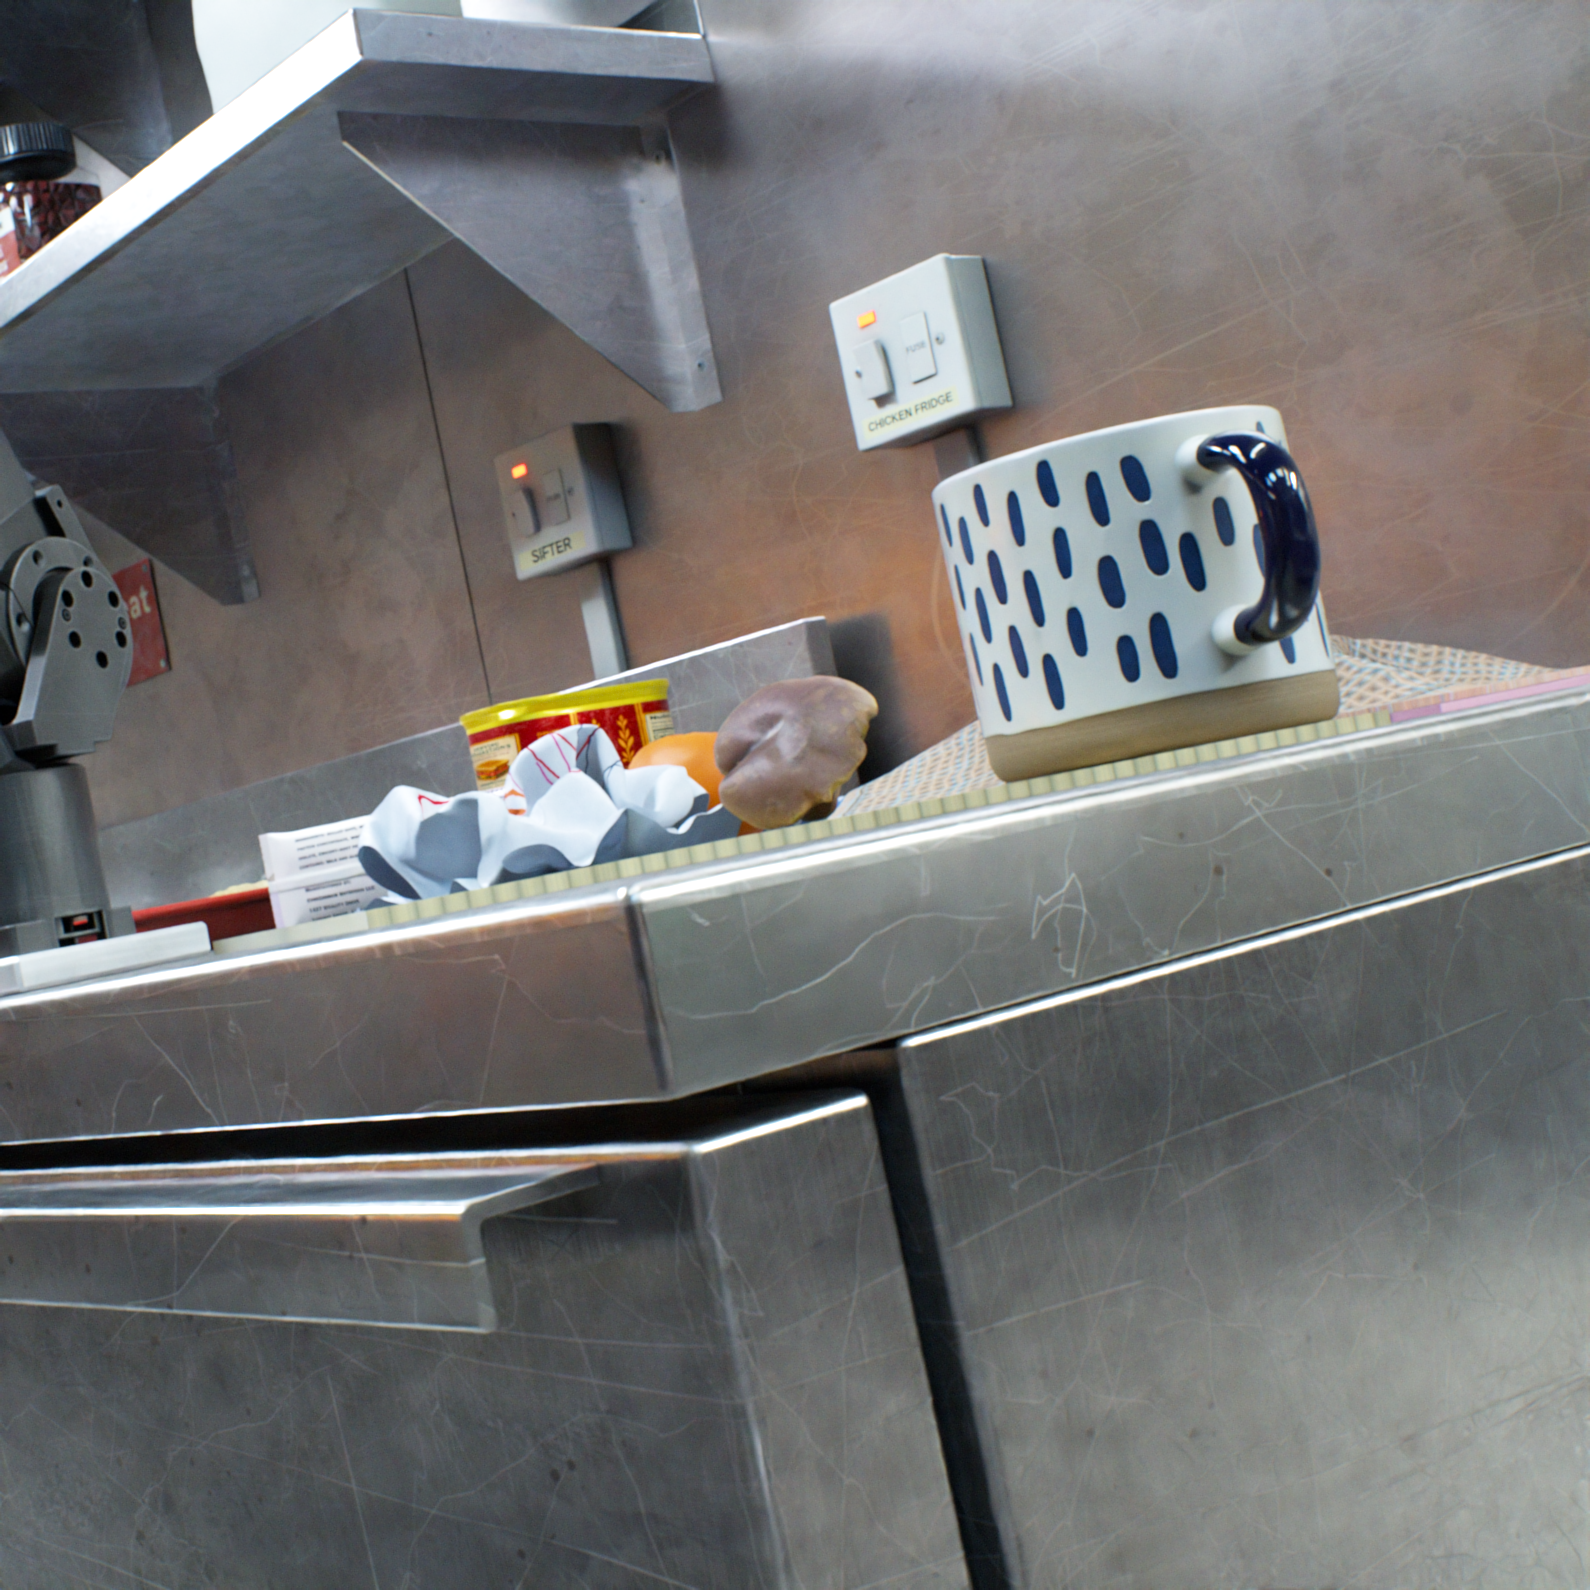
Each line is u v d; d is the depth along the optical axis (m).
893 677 1.340
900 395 1.266
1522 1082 0.577
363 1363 0.526
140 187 1.443
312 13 1.421
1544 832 0.602
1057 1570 0.457
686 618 1.474
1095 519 0.615
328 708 1.815
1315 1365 0.513
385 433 1.710
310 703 1.835
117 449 1.846
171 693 2.008
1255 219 1.120
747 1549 0.427
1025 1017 0.478
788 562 1.396
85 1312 0.637
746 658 1.377
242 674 1.911
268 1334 0.558
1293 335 1.111
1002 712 0.643
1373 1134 0.539
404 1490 0.518
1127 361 1.187
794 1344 0.433
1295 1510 0.501
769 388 1.392
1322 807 0.549
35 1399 0.669
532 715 1.044
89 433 1.834
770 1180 0.437
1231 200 1.129
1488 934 0.579
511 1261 0.475
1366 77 1.067
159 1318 0.602
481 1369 0.489
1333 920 0.544
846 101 1.317
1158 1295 0.487
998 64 1.230
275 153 1.387
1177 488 0.611
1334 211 1.087
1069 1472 0.463
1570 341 1.007
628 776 0.839
